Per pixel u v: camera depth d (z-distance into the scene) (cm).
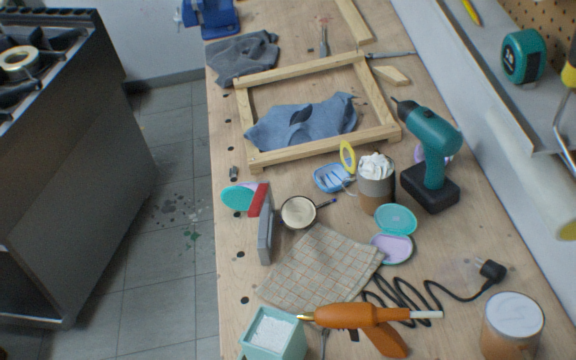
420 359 100.8
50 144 197.9
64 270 210.2
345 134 140.1
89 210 220.9
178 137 303.7
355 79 161.2
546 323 102.1
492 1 100.5
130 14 307.3
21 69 204.0
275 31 186.3
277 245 123.7
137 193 252.4
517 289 107.4
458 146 109.7
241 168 143.0
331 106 146.7
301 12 191.9
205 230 253.8
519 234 116.8
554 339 100.0
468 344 101.4
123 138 238.9
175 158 292.0
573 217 72.2
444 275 111.8
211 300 227.0
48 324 214.6
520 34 81.3
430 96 150.5
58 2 299.4
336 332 106.9
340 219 126.0
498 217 119.5
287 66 171.3
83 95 212.6
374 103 149.5
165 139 304.3
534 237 109.8
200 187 273.9
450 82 141.0
